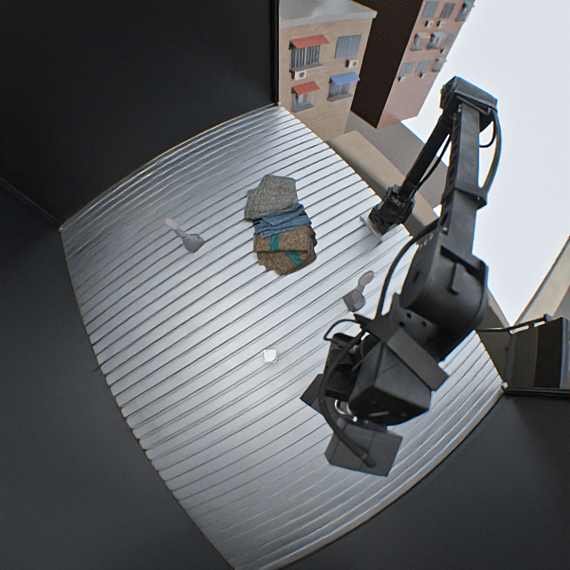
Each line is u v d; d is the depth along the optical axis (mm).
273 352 629
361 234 847
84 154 710
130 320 771
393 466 654
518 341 955
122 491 457
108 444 535
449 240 204
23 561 178
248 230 850
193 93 781
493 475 436
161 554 397
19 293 495
